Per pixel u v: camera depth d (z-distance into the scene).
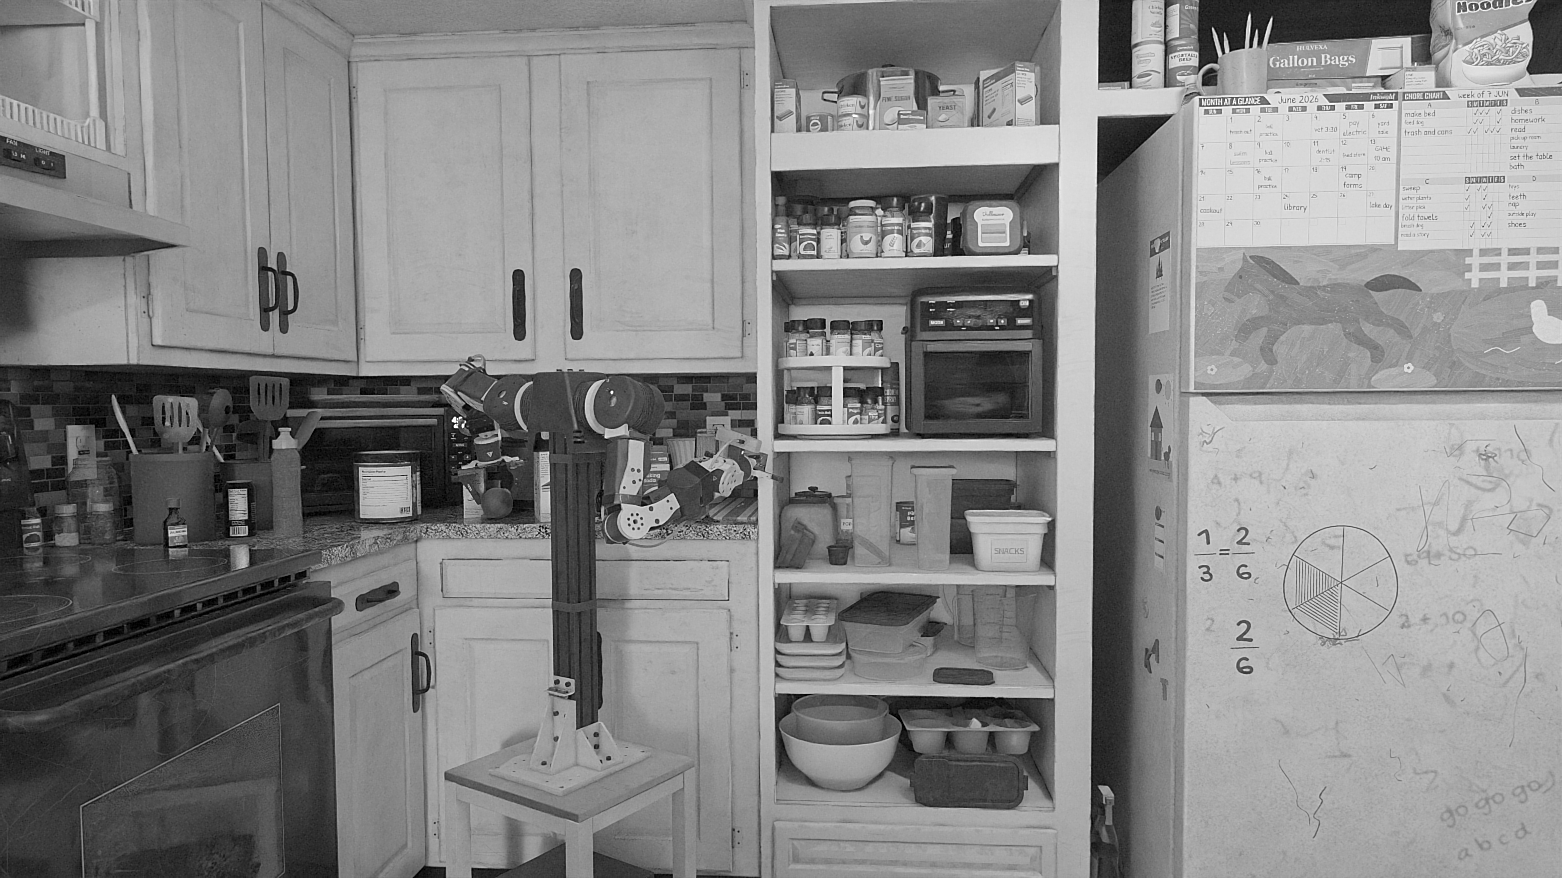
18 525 1.842
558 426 1.842
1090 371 2.154
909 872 2.221
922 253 2.182
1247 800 1.908
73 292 1.835
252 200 2.142
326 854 1.791
